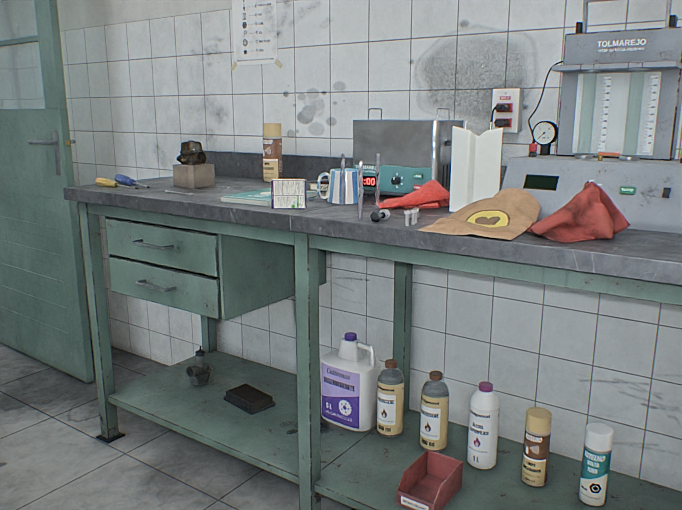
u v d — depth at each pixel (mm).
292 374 2326
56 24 2310
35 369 2783
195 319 2654
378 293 2079
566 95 1494
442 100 1818
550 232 1185
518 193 1379
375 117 1959
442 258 1289
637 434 1675
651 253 1056
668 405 1615
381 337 2107
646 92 1393
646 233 1231
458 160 1457
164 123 2533
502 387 1881
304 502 1661
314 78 2065
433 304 1965
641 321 1615
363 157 1711
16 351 2992
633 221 1275
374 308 2101
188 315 2676
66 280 2572
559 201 1366
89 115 2815
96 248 2037
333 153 2078
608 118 1449
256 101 2229
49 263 2633
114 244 1944
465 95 1774
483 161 1464
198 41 2338
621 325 1646
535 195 1399
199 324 2645
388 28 1875
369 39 1919
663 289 1056
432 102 1837
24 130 2557
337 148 2065
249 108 2254
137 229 1862
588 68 1375
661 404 1625
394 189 1670
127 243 1904
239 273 1749
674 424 1615
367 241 1339
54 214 2533
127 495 1868
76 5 2721
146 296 1899
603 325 1673
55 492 1881
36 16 2347
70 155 2425
